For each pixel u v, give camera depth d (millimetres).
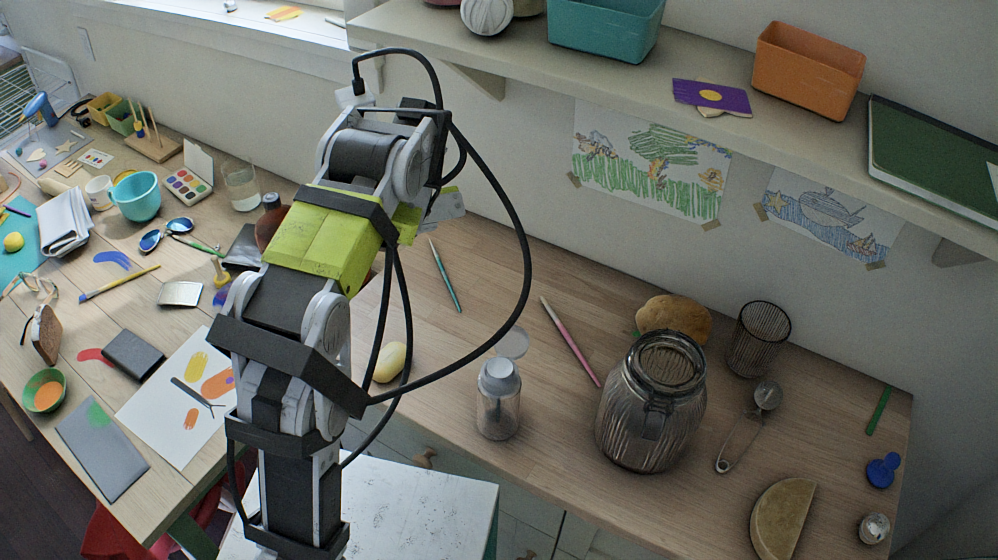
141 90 1590
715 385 883
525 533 944
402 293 524
